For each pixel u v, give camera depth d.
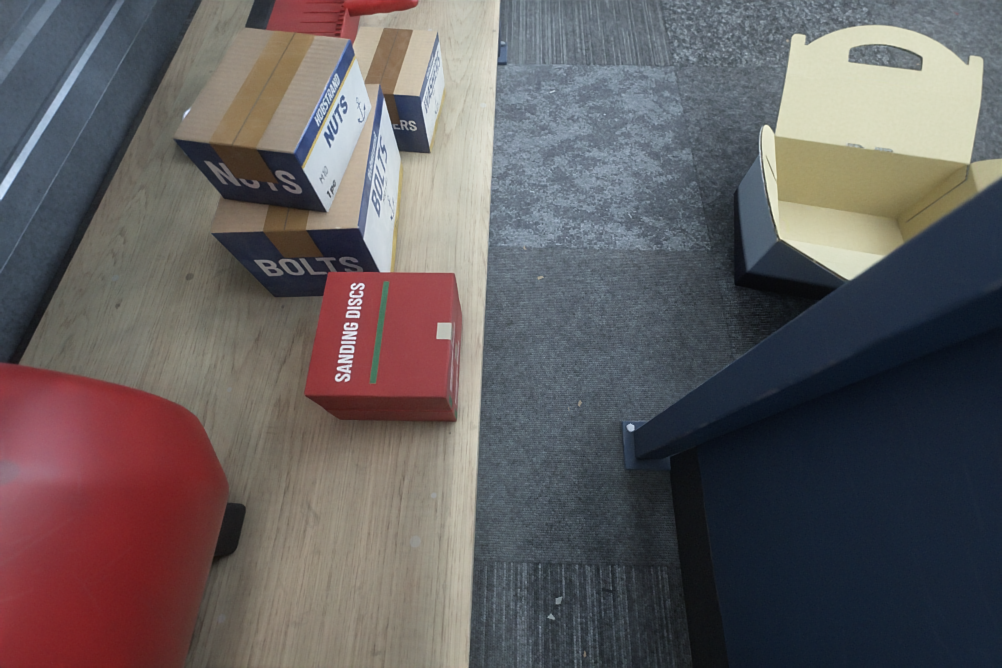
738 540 0.424
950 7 1.032
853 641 0.284
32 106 0.704
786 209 0.788
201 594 0.303
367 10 0.737
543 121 0.886
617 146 0.857
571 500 0.595
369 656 0.408
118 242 0.601
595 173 0.829
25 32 0.698
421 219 0.614
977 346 0.214
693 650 0.515
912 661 0.243
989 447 0.207
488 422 0.639
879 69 0.679
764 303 0.715
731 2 1.045
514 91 0.922
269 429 0.495
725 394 0.362
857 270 0.496
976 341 0.214
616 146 0.857
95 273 0.581
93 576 0.219
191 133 0.382
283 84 0.406
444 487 0.470
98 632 0.219
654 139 0.865
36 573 0.201
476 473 0.477
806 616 0.327
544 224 0.781
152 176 0.649
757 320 0.703
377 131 0.510
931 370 0.236
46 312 0.557
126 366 0.527
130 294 0.568
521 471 0.611
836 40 0.690
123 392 0.270
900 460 0.253
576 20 1.020
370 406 0.442
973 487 0.214
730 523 0.439
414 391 0.410
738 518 0.425
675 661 0.520
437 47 0.634
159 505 0.252
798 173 0.738
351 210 0.450
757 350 0.317
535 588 0.552
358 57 0.604
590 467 0.612
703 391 0.403
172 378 0.520
